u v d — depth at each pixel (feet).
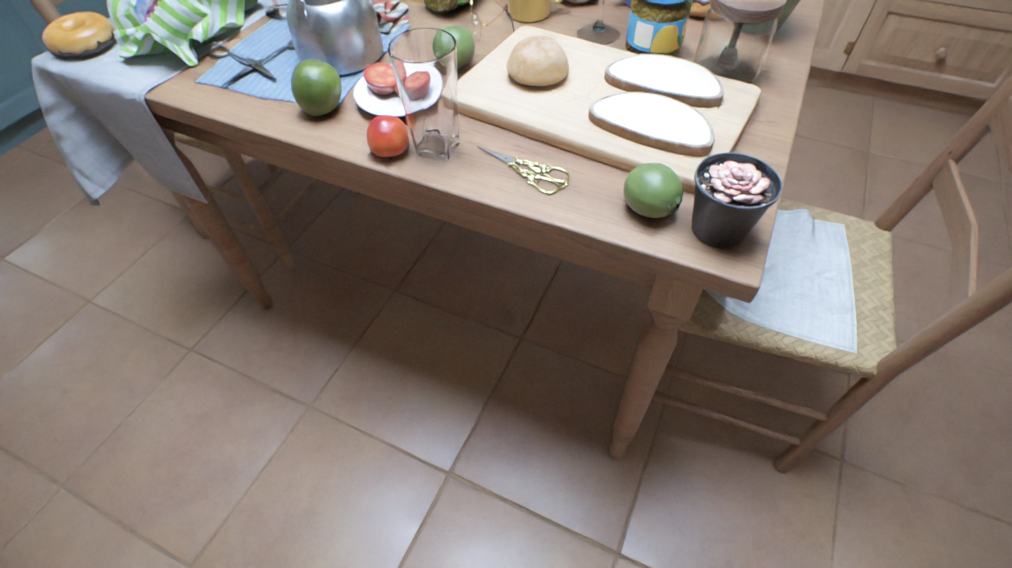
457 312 4.918
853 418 4.191
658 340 2.680
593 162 2.331
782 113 2.511
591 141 2.305
